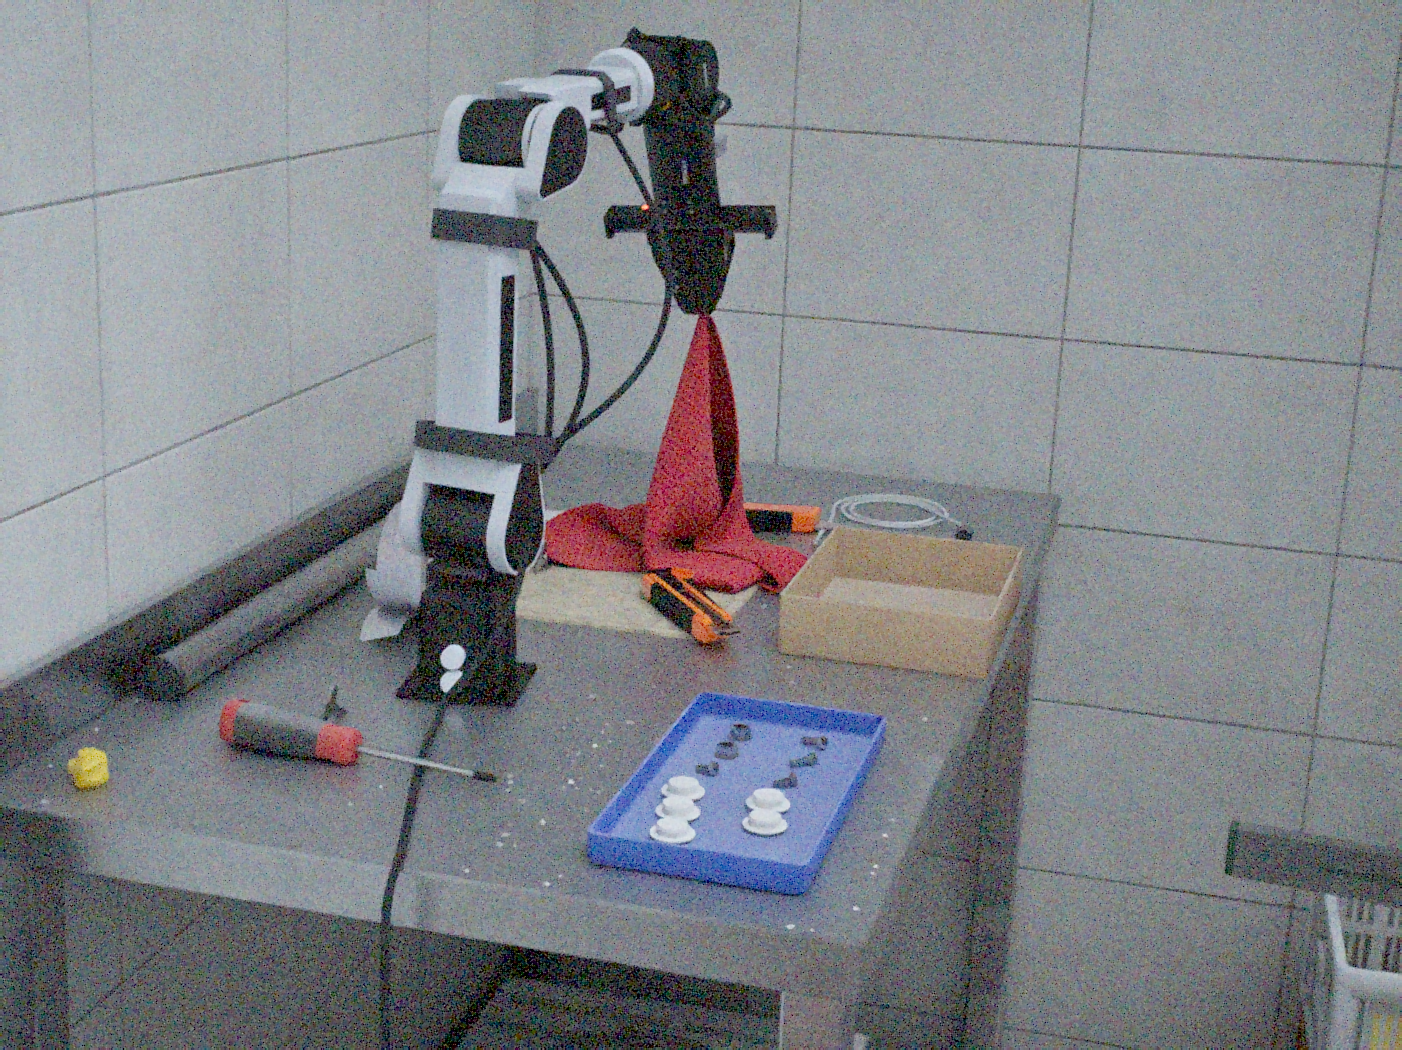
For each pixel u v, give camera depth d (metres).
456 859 1.294
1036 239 2.204
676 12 2.246
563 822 1.355
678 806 1.356
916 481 2.262
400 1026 2.222
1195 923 2.342
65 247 1.436
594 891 1.259
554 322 2.370
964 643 1.651
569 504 2.113
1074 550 2.275
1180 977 2.362
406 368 2.042
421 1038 2.291
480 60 2.142
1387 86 2.075
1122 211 2.173
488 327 1.509
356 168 1.879
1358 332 2.140
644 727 1.524
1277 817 2.287
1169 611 2.264
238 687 1.570
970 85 2.183
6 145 1.356
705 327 1.863
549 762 1.452
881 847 1.337
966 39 2.172
